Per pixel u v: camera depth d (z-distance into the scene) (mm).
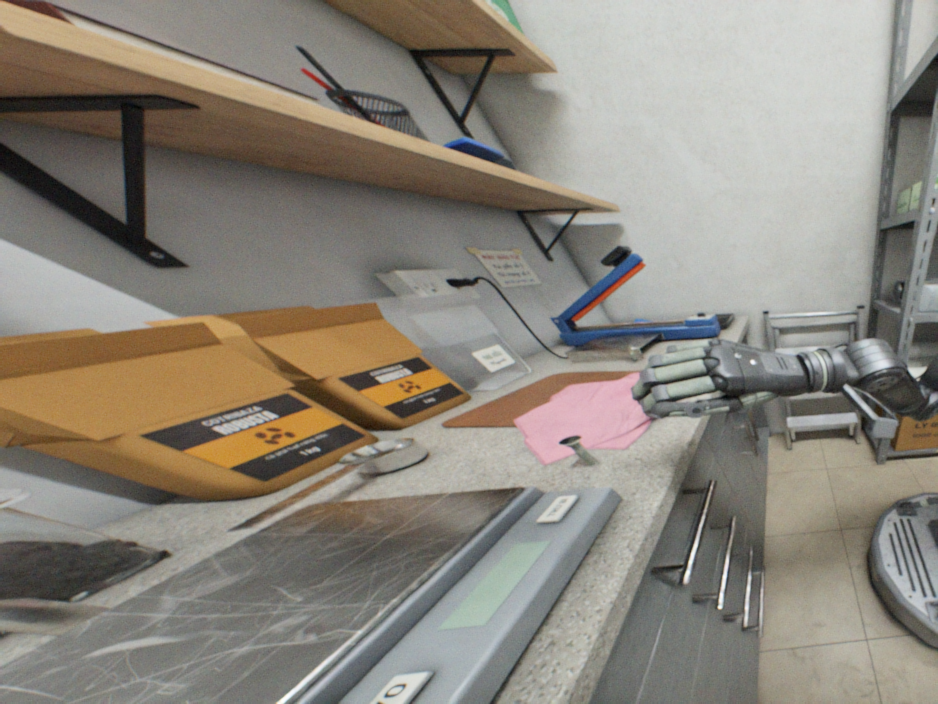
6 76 211
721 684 442
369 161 399
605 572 215
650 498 281
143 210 294
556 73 698
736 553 622
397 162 407
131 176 274
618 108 746
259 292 382
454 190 559
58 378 225
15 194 265
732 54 700
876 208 952
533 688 158
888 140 807
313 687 134
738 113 771
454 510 224
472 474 326
